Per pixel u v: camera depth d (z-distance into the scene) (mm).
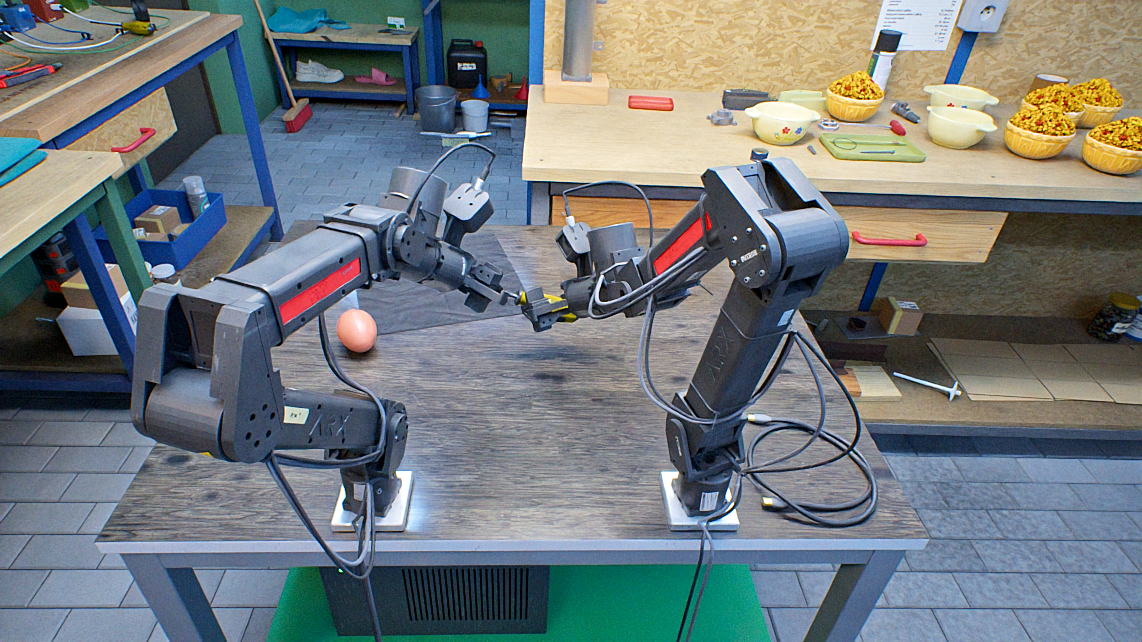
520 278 1239
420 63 4394
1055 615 1610
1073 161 1588
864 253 1579
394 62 4389
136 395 475
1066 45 1859
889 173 1479
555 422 936
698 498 781
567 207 918
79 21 2177
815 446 921
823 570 1685
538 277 1245
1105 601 1648
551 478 853
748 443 920
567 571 1377
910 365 2113
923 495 1893
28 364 1928
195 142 3599
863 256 1583
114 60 1864
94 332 1927
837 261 580
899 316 2199
